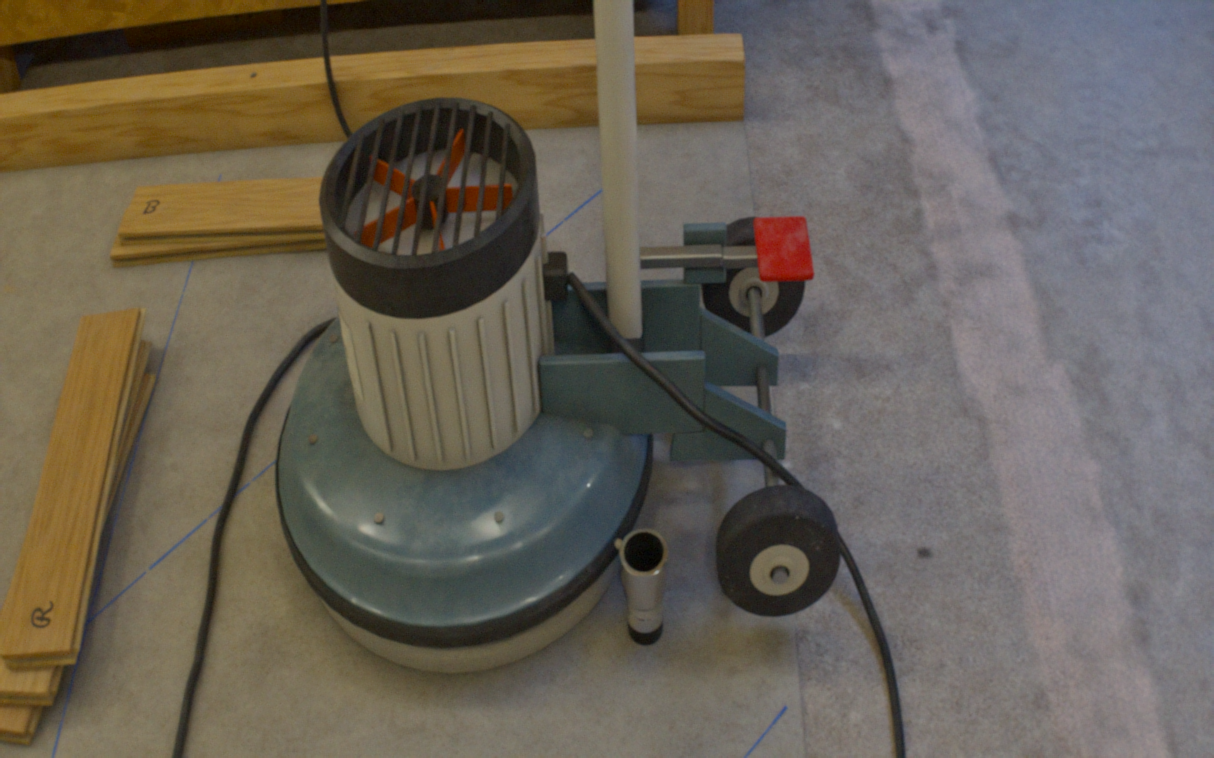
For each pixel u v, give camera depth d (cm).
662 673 98.5
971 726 93.7
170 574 106.9
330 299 127.9
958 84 146.2
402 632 94.9
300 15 164.4
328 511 96.8
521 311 93.1
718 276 101.2
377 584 95.1
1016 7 156.8
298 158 143.5
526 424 98.8
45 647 96.6
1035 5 157.0
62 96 143.9
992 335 119.8
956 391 115.6
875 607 101.4
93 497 106.6
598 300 102.8
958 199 132.9
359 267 87.6
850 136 140.6
